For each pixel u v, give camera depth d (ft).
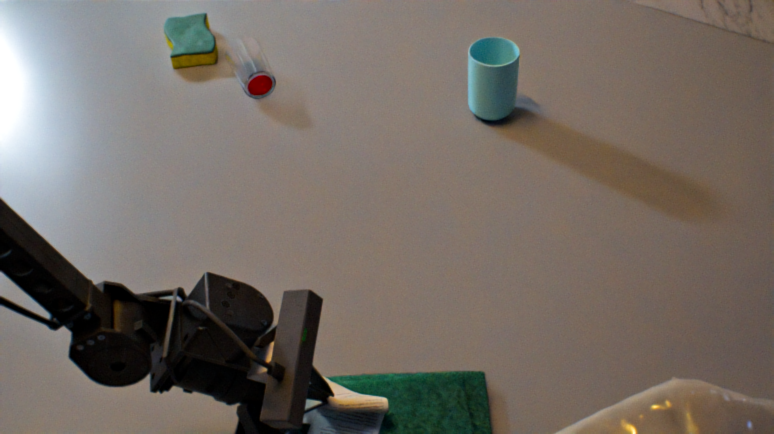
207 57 5.217
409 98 4.998
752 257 4.168
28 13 5.652
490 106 4.744
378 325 3.968
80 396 3.766
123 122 4.928
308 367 3.095
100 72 5.231
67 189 4.592
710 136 4.724
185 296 3.267
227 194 4.536
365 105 4.968
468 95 4.821
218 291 3.122
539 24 5.426
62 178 4.647
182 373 3.203
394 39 5.365
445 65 5.185
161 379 3.165
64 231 4.397
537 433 3.592
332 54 5.284
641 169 4.574
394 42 5.345
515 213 4.395
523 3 5.576
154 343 3.300
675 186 4.487
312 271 4.185
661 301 4.013
